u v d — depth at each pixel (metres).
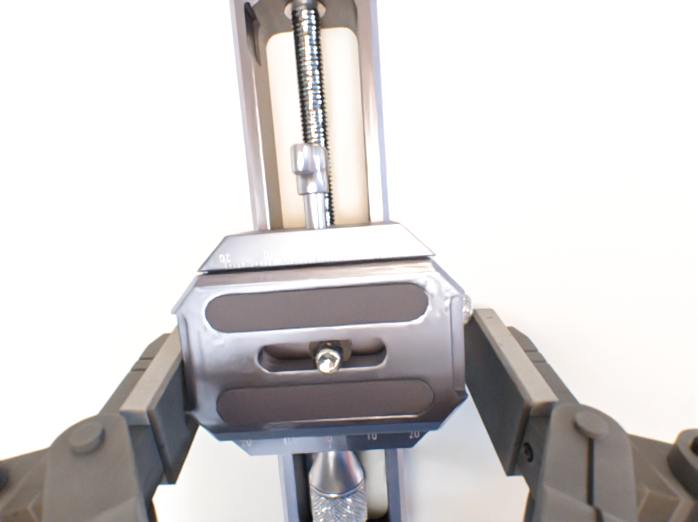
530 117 0.116
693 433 0.066
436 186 0.120
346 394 0.083
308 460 0.134
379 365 0.082
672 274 0.121
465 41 0.114
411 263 0.079
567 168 0.118
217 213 0.124
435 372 0.082
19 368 0.133
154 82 0.119
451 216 0.121
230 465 0.136
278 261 0.085
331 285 0.080
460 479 0.133
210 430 0.086
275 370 0.085
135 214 0.124
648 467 0.066
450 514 0.135
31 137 0.122
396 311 0.080
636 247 0.121
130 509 0.050
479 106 0.116
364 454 0.133
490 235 0.122
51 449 0.064
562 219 0.120
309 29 0.101
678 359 0.125
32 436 0.137
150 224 0.125
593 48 0.113
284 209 0.123
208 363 0.084
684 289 0.122
